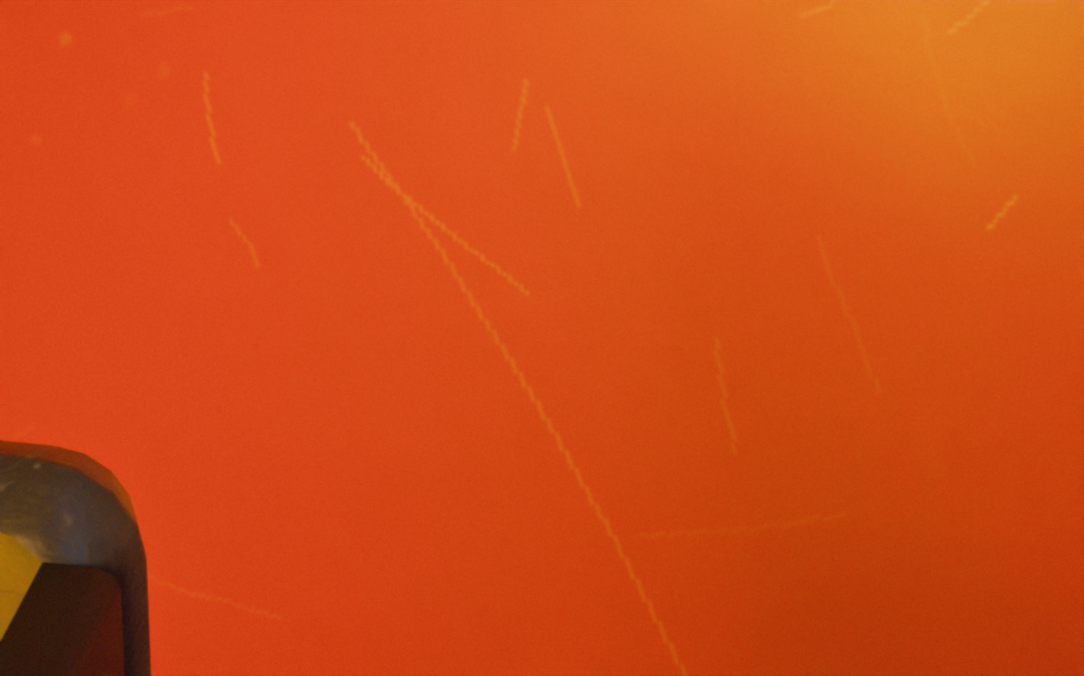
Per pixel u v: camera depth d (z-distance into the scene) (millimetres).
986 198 255
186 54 272
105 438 281
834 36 256
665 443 267
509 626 274
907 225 257
